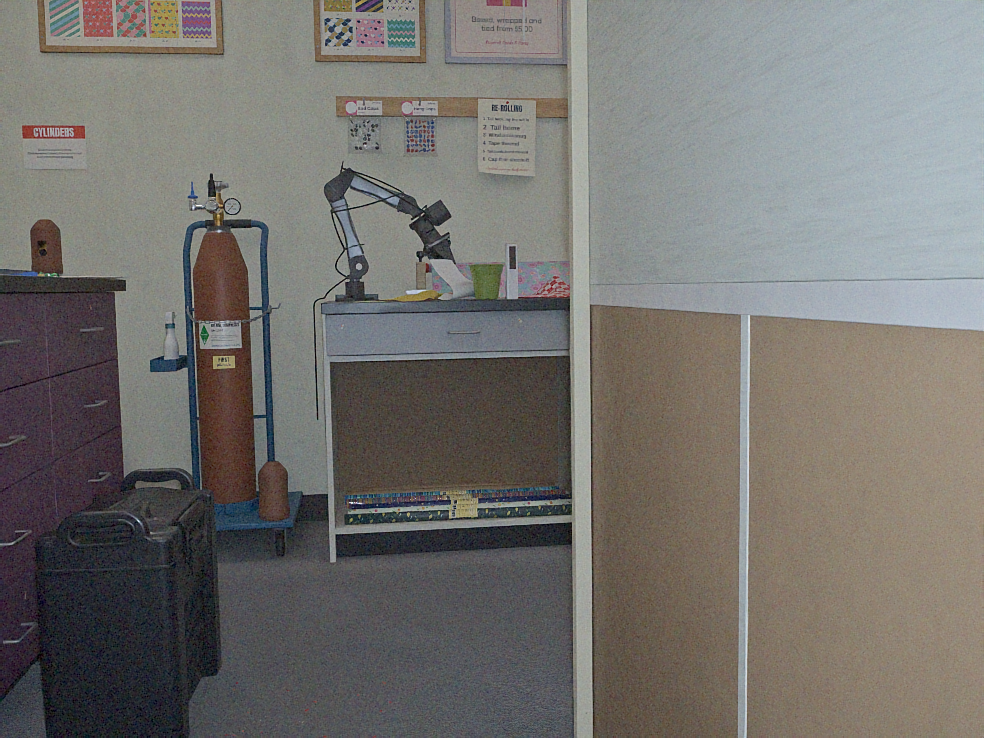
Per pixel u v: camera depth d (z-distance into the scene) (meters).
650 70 1.171
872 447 0.683
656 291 1.173
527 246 3.445
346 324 2.820
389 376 3.406
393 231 3.376
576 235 1.503
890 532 0.663
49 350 2.079
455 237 3.407
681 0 1.052
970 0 0.556
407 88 3.341
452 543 2.995
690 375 1.064
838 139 0.716
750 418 0.900
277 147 3.298
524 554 2.945
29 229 3.210
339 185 3.032
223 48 3.247
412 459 3.442
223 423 2.999
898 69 0.633
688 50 1.035
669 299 1.124
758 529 0.889
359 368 3.389
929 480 0.615
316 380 3.150
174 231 3.275
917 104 0.613
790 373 0.813
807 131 0.765
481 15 3.347
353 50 3.297
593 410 1.525
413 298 2.879
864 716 0.704
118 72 3.207
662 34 1.121
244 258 3.314
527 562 2.859
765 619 0.878
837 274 0.723
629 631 1.346
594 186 1.469
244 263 3.041
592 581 1.564
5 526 1.798
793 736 0.825
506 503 3.053
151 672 1.687
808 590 0.790
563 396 3.390
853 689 0.719
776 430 0.844
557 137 3.427
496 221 3.423
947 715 0.601
